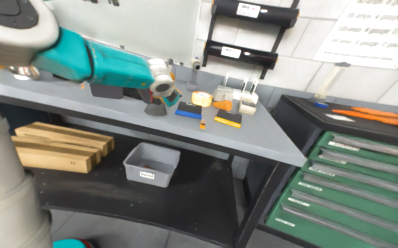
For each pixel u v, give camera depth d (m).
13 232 0.522
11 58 0.210
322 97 1.036
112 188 1.055
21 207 0.509
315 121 0.797
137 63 0.298
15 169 0.473
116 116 0.610
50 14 0.208
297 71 1.138
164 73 0.339
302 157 0.582
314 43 1.063
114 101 0.671
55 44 0.227
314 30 1.037
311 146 0.854
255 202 0.748
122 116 0.606
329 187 0.898
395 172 0.777
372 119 0.904
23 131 1.233
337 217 0.975
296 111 0.969
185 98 0.901
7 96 0.661
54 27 0.208
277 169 0.638
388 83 1.124
